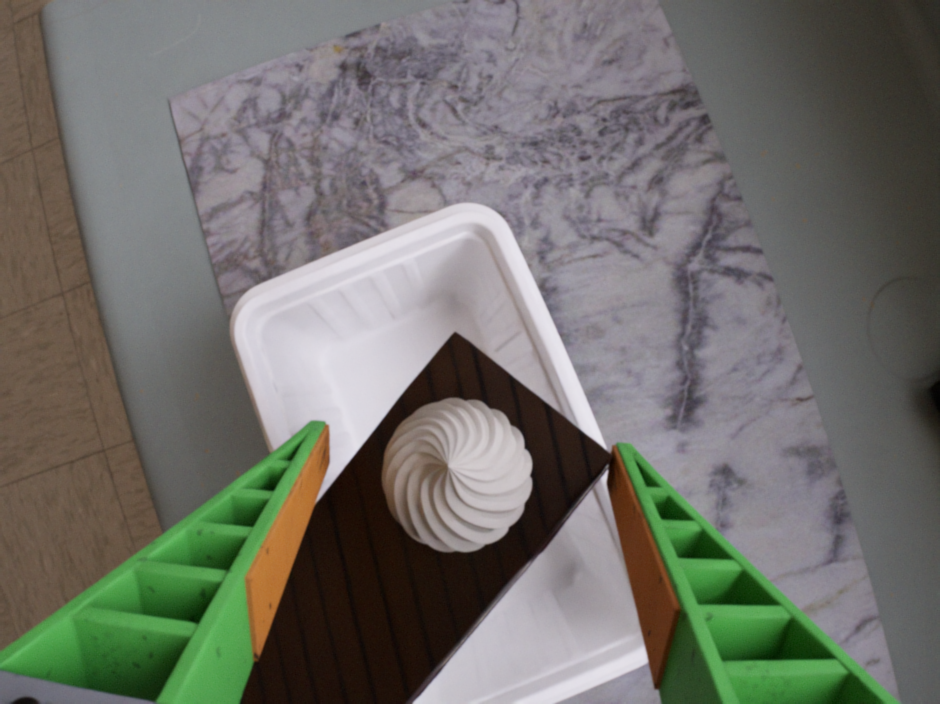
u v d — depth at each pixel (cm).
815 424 34.1
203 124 35.0
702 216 34.9
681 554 14.6
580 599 31.0
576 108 35.2
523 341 28.0
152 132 35.1
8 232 125.5
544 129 35.1
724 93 35.6
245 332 26.3
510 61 35.4
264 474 15.6
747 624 11.6
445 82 35.3
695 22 35.9
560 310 34.4
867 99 35.7
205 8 35.7
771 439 34.0
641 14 35.7
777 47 35.8
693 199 34.9
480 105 35.2
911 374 34.5
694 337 34.4
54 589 120.2
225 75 35.4
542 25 35.6
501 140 35.0
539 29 35.6
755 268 34.7
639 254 34.7
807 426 34.1
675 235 34.8
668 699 11.8
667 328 34.4
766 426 34.0
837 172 35.3
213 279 34.5
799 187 35.2
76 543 121.0
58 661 9.9
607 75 35.4
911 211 35.2
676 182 35.0
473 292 33.2
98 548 121.0
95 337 124.1
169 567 11.7
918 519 33.9
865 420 34.3
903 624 33.4
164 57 35.4
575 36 35.6
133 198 34.8
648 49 35.6
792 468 33.9
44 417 122.8
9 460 122.0
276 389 26.9
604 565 29.0
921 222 35.2
